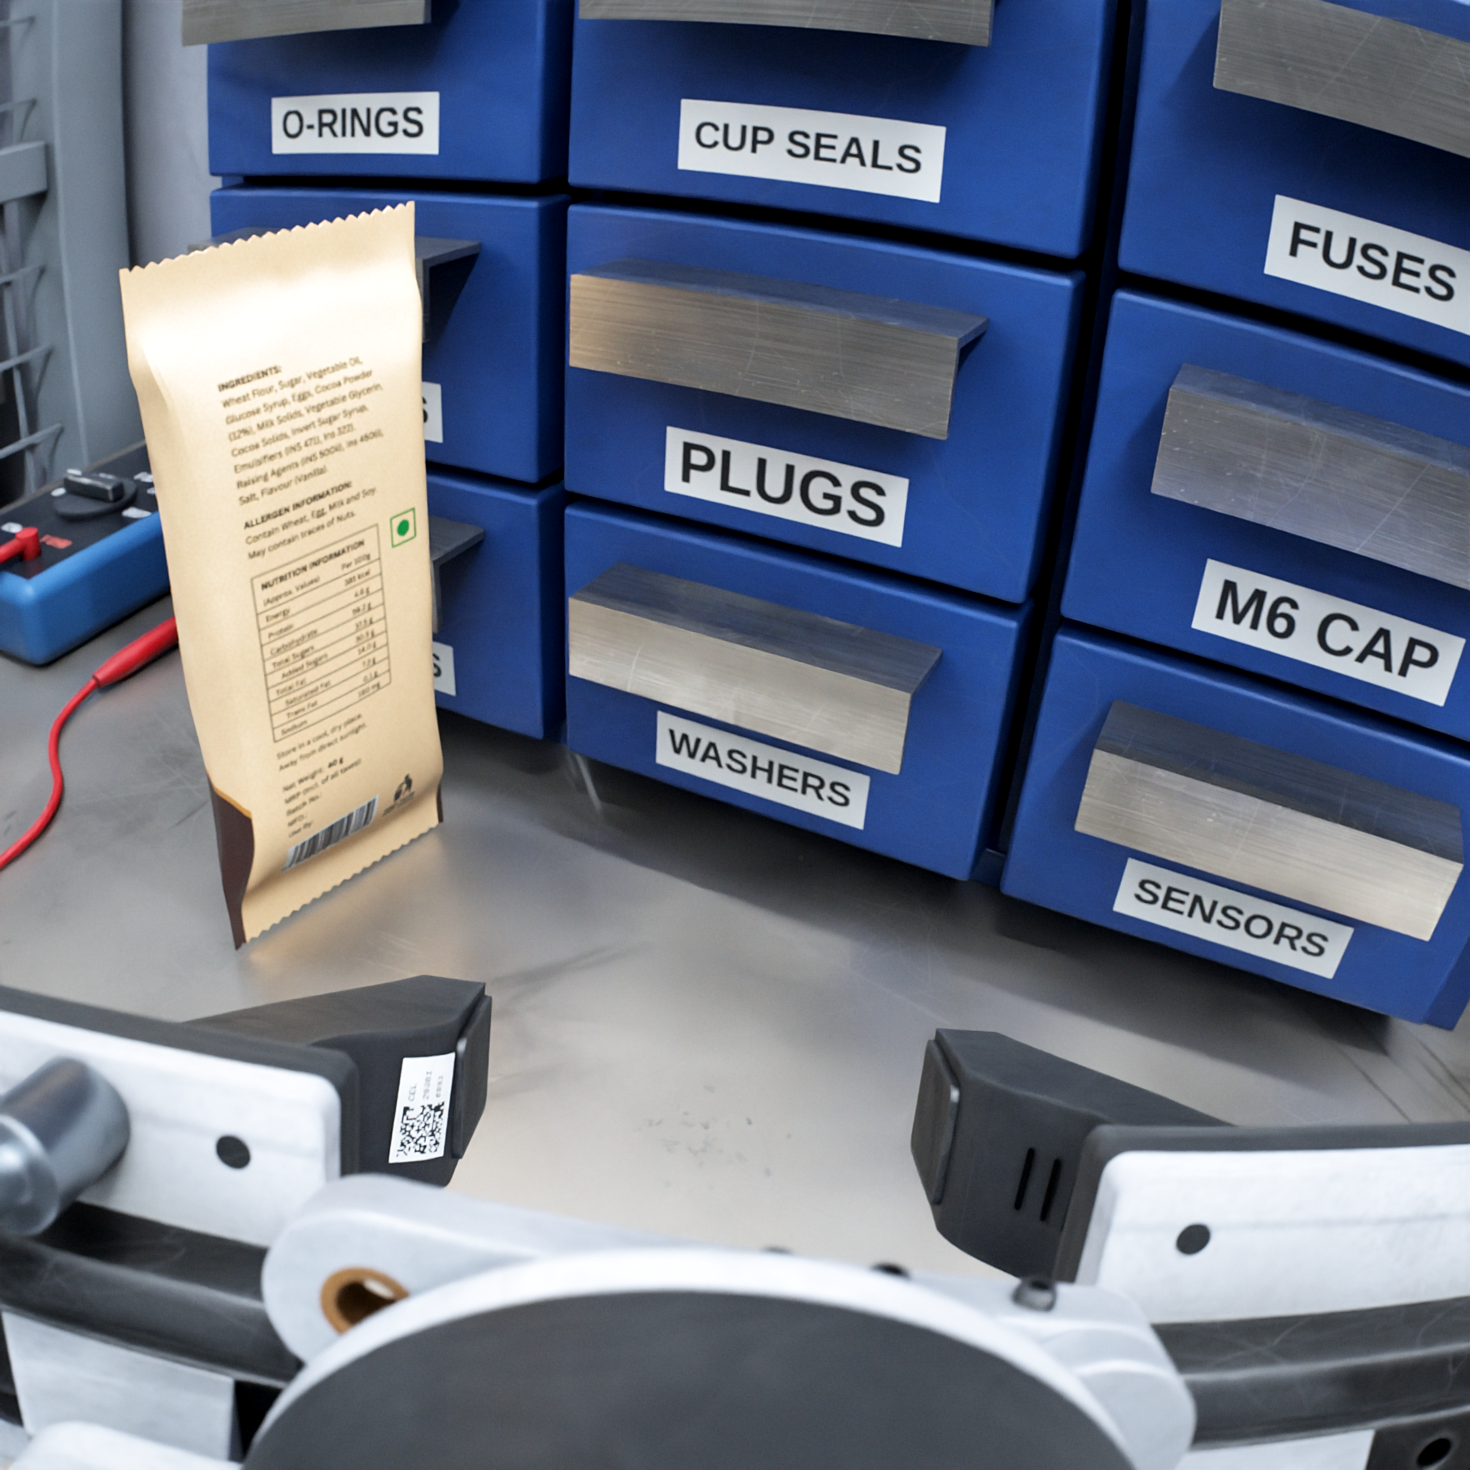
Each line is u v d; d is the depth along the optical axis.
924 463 0.277
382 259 0.262
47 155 0.544
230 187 0.330
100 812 0.354
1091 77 0.217
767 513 0.301
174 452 0.233
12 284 0.697
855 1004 0.310
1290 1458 0.073
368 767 0.307
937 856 0.329
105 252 0.600
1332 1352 0.078
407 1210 0.065
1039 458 0.264
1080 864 0.310
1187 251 0.226
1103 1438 0.054
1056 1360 0.060
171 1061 0.083
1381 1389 0.077
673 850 0.358
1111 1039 0.302
